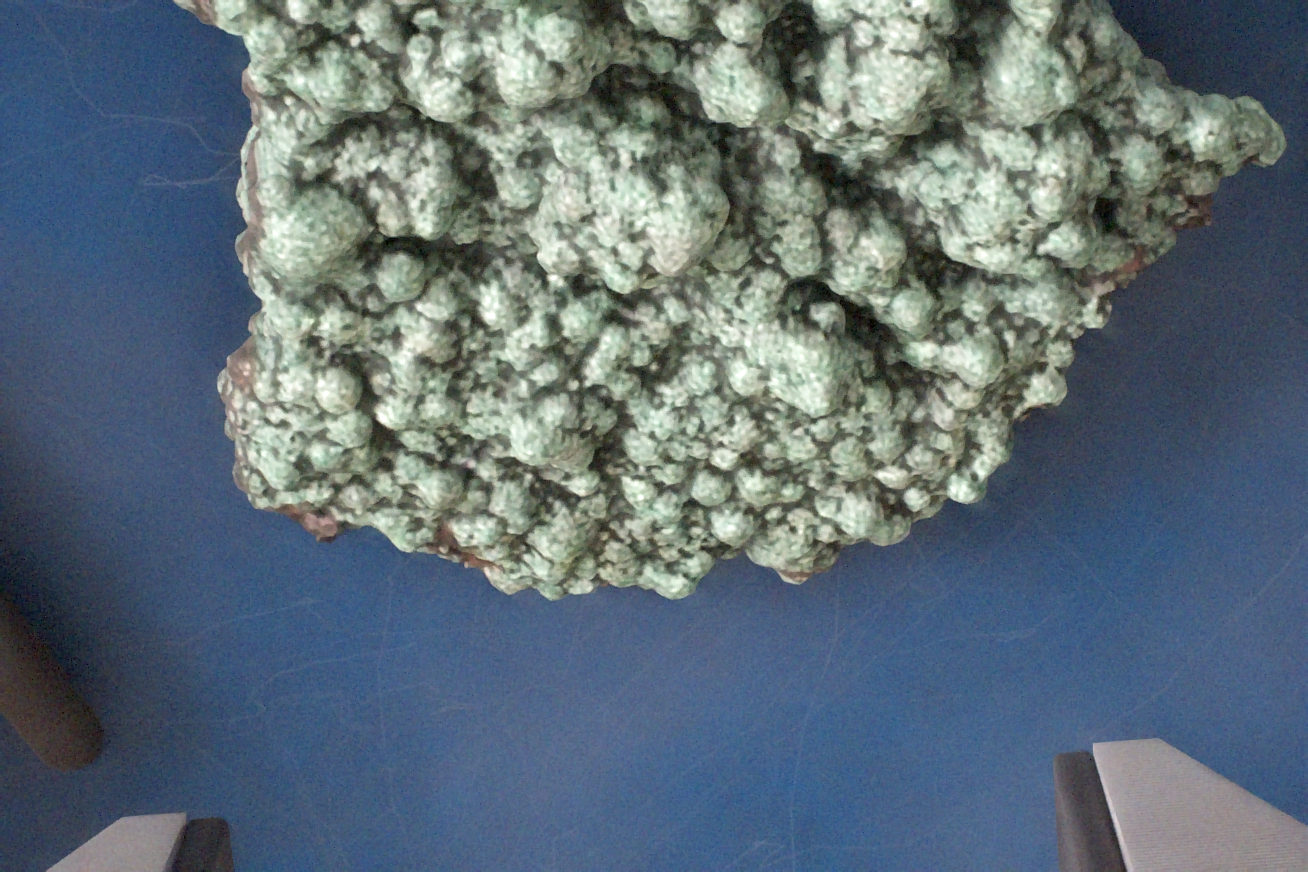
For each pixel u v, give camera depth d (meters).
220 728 0.357
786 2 0.309
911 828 0.373
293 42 0.302
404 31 0.305
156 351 0.338
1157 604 0.365
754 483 0.331
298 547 0.349
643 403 0.326
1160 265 0.348
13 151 0.327
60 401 0.339
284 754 0.360
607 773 0.365
